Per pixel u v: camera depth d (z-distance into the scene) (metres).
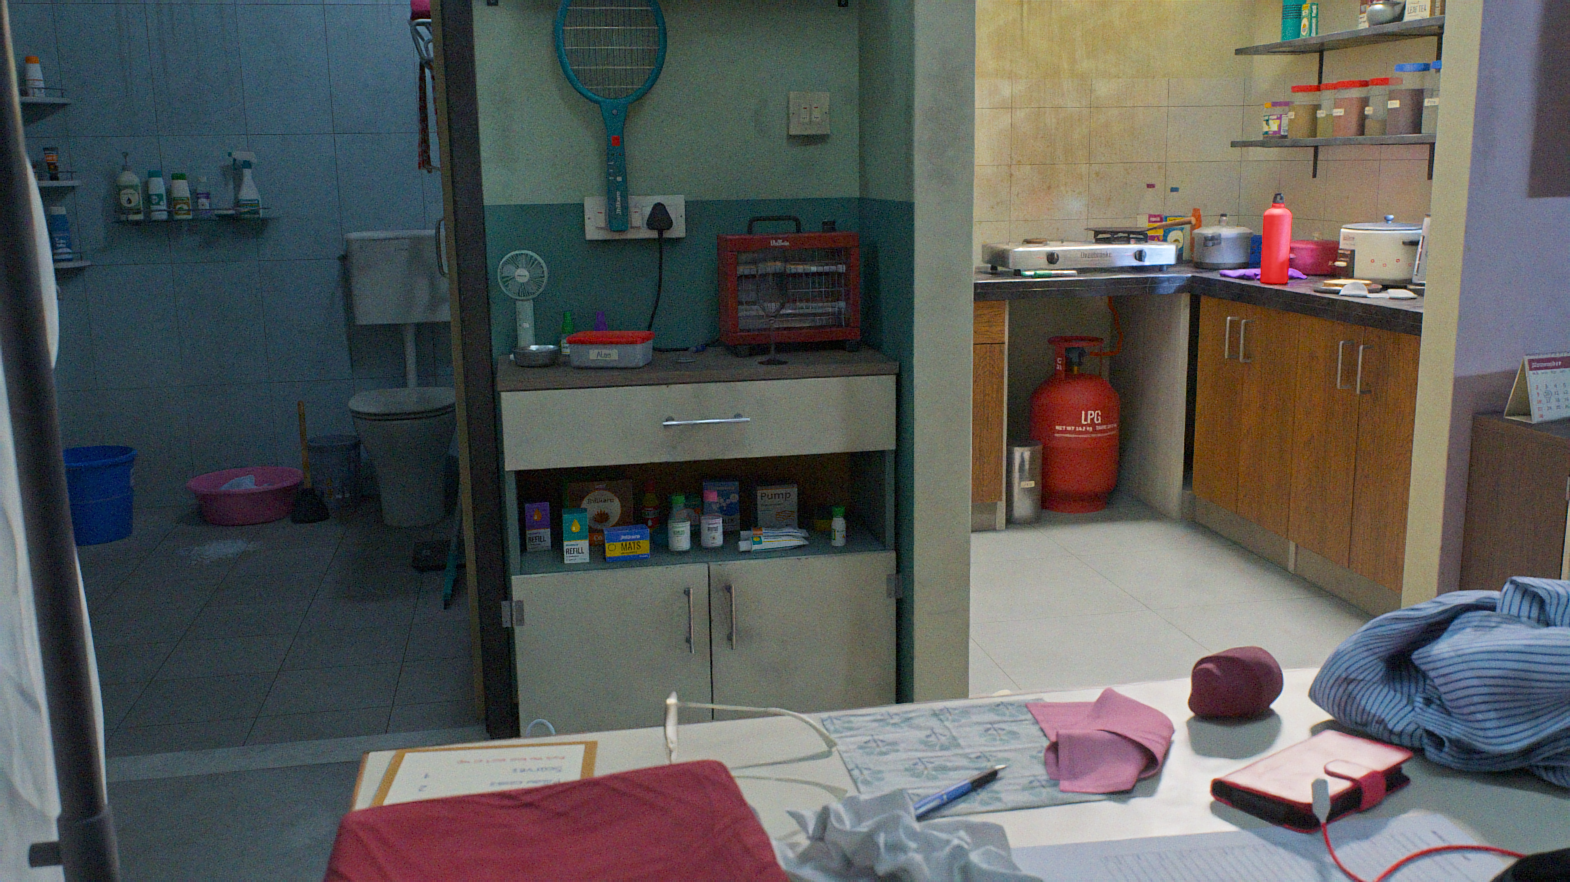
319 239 5.133
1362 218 4.526
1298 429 4.050
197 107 4.970
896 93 2.589
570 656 2.643
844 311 2.840
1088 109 5.063
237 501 4.871
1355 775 1.049
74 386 5.075
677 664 2.686
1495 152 3.168
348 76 5.043
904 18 2.509
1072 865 0.976
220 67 4.959
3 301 0.765
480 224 2.776
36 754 0.921
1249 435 4.329
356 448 5.148
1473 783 1.094
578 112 2.779
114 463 4.661
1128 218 5.173
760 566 2.678
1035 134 5.045
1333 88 4.388
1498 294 3.240
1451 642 1.145
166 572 4.359
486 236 2.792
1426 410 3.363
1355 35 4.114
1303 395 4.014
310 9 4.976
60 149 4.914
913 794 1.087
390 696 3.307
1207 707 1.212
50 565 0.796
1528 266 3.240
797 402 2.629
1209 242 4.599
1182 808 1.060
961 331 2.576
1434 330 3.317
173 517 5.050
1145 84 5.085
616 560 2.680
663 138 2.819
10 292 0.764
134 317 5.067
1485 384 3.279
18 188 0.759
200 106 4.971
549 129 2.775
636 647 2.664
